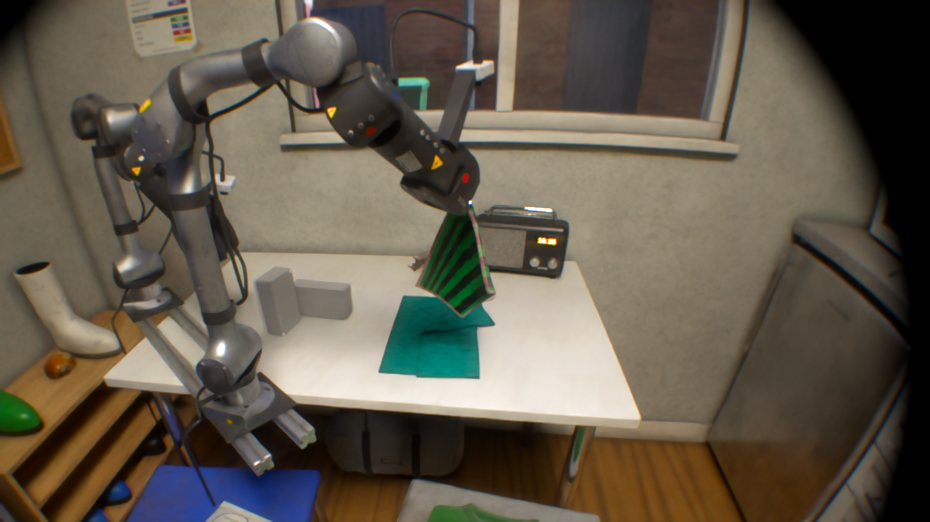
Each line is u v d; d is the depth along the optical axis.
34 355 1.370
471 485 1.540
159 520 0.920
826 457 0.978
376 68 0.452
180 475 1.026
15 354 1.296
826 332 1.014
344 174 1.290
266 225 1.419
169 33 1.116
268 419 0.748
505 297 1.153
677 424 1.616
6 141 1.165
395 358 0.939
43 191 1.349
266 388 0.793
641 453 1.624
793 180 1.089
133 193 1.417
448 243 0.735
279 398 0.789
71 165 1.385
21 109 1.209
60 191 1.419
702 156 1.107
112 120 0.700
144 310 1.073
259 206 1.385
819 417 1.021
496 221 1.195
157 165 0.752
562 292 1.166
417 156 0.528
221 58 0.454
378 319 1.081
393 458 1.455
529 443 1.678
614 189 1.199
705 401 1.552
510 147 1.181
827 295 1.013
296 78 0.441
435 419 1.480
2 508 0.849
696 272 1.291
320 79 0.438
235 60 0.451
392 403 0.829
